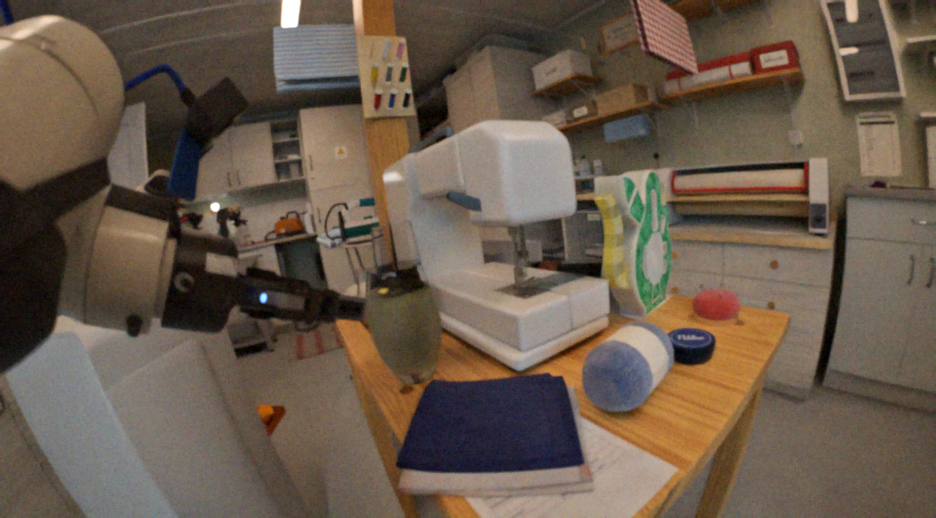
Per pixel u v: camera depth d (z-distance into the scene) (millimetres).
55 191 55
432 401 307
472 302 428
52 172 54
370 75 773
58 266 60
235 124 2838
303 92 2744
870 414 700
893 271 659
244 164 2691
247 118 2887
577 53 2009
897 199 608
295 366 2138
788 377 991
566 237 1996
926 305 541
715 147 1564
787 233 982
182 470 403
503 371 380
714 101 1483
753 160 1394
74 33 60
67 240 69
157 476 341
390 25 788
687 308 460
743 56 1158
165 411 413
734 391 251
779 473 705
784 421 906
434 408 298
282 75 1027
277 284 225
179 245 165
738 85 1234
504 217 345
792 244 914
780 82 1098
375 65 726
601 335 431
